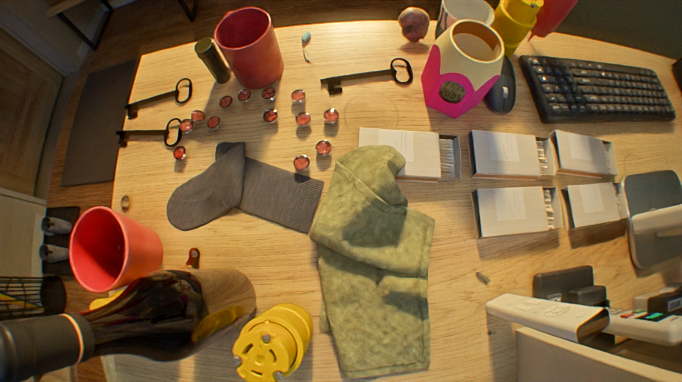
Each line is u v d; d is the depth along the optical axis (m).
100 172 1.177
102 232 0.310
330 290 0.330
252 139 0.399
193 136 0.402
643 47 0.760
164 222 0.368
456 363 0.319
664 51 0.666
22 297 0.886
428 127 0.403
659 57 0.468
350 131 0.401
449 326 0.333
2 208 0.847
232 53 0.334
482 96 0.379
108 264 0.315
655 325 0.177
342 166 0.357
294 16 1.410
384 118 0.407
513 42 0.398
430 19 1.404
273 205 0.372
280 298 0.344
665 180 0.368
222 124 0.406
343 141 0.397
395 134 0.377
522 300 0.287
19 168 1.045
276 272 0.352
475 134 0.378
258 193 0.376
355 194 0.328
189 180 0.382
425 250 0.338
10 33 0.878
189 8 1.462
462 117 0.408
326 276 0.336
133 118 0.413
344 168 0.354
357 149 0.364
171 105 0.418
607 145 0.389
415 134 0.378
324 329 0.330
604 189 0.356
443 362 0.320
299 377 0.317
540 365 0.261
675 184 0.365
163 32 1.416
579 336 0.167
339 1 1.438
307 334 0.285
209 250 0.359
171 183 0.383
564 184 0.380
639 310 0.222
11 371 0.061
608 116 0.392
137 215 0.371
